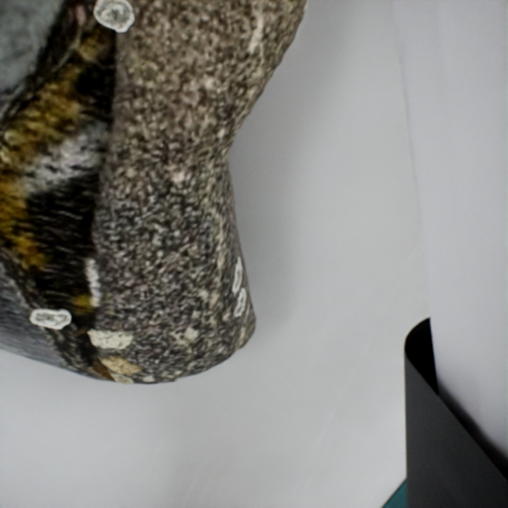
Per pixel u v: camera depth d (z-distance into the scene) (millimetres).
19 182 153
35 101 150
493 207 54
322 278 218
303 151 198
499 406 57
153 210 160
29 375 205
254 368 226
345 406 245
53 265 163
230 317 186
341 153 202
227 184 169
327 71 190
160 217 161
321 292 221
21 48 147
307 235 210
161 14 148
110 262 163
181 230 164
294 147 197
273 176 199
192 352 184
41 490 225
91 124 151
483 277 56
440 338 62
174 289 171
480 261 56
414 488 67
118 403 218
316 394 238
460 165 55
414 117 59
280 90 188
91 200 156
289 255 212
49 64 148
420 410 64
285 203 204
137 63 148
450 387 62
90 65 148
